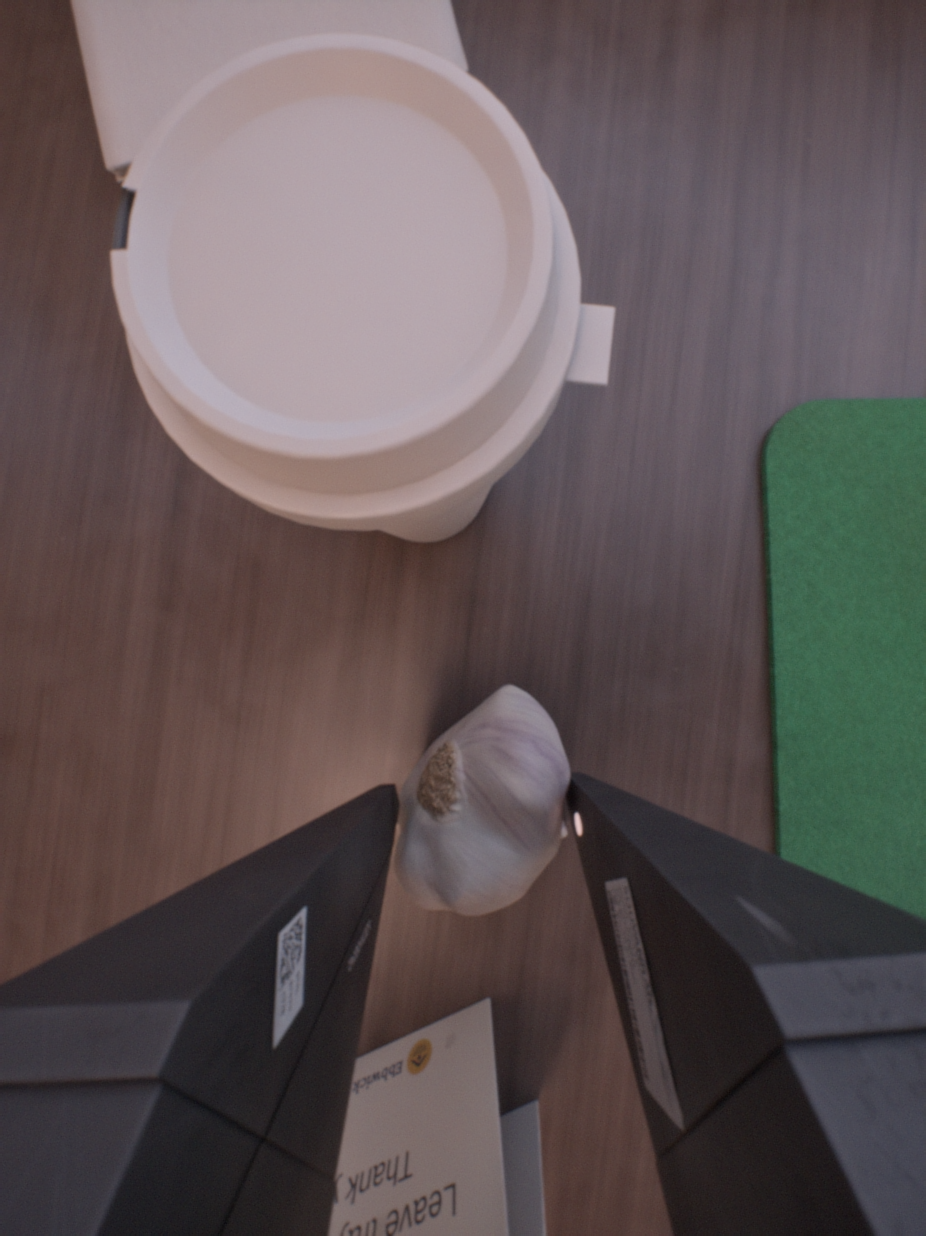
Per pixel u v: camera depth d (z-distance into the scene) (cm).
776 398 15.9
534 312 6.0
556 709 15.6
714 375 16.0
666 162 16.2
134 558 16.0
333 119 6.4
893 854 15.0
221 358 6.3
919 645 15.3
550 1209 15.1
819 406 15.6
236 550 16.0
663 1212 15.1
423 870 10.9
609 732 15.6
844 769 15.2
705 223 16.1
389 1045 15.3
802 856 15.1
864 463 15.5
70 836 15.7
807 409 15.6
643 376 16.0
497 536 15.9
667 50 16.4
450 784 11.1
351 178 6.4
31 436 16.2
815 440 15.5
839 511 15.4
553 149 16.3
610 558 15.8
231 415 6.0
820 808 15.1
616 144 16.3
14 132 16.6
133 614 15.9
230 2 15.3
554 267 6.3
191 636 15.9
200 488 16.1
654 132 16.3
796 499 15.5
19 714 15.9
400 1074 14.1
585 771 15.6
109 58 15.2
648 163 16.2
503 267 6.3
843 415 15.5
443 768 11.4
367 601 15.9
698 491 15.8
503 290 6.3
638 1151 15.1
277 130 6.4
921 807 15.1
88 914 15.6
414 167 6.4
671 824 7.6
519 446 7.0
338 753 15.7
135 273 6.1
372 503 6.9
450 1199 10.7
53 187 16.5
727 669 15.6
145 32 15.3
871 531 15.4
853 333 15.9
